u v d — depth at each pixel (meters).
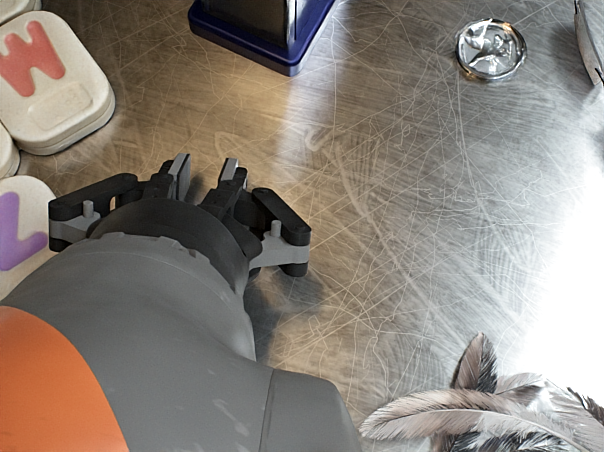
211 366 0.308
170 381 0.295
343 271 0.607
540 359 0.590
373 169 0.631
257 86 0.650
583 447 0.563
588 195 0.626
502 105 0.647
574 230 0.618
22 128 0.615
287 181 0.627
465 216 0.620
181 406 0.289
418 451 0.571
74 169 0.628
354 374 0.586
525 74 0.655
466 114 0.645
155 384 0.292
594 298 0.603
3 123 0.617
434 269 0.608
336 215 0.620
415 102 0.647
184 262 0.393
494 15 0.670
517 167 0.632
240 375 0.312
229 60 0.656
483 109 0.646
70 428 0.274
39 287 0.355
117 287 0.352
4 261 0.599
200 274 0.392
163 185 0.535
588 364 0.590
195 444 0.284
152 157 0.632
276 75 0.653
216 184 0.626
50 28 0.639
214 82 0.651
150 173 0.628
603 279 0.608
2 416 0.273
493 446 0.564
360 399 0.581
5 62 0.632
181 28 0.664
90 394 0.282
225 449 0.287
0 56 0.634
